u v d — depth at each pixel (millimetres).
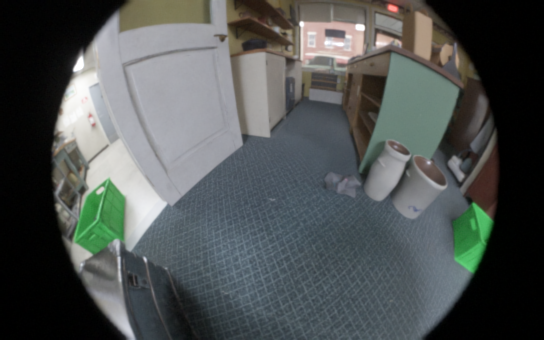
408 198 592
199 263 521
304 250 588
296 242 623
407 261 420
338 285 434
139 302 155
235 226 698
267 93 1150
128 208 717
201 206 795
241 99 1264
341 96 2603
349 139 1412
